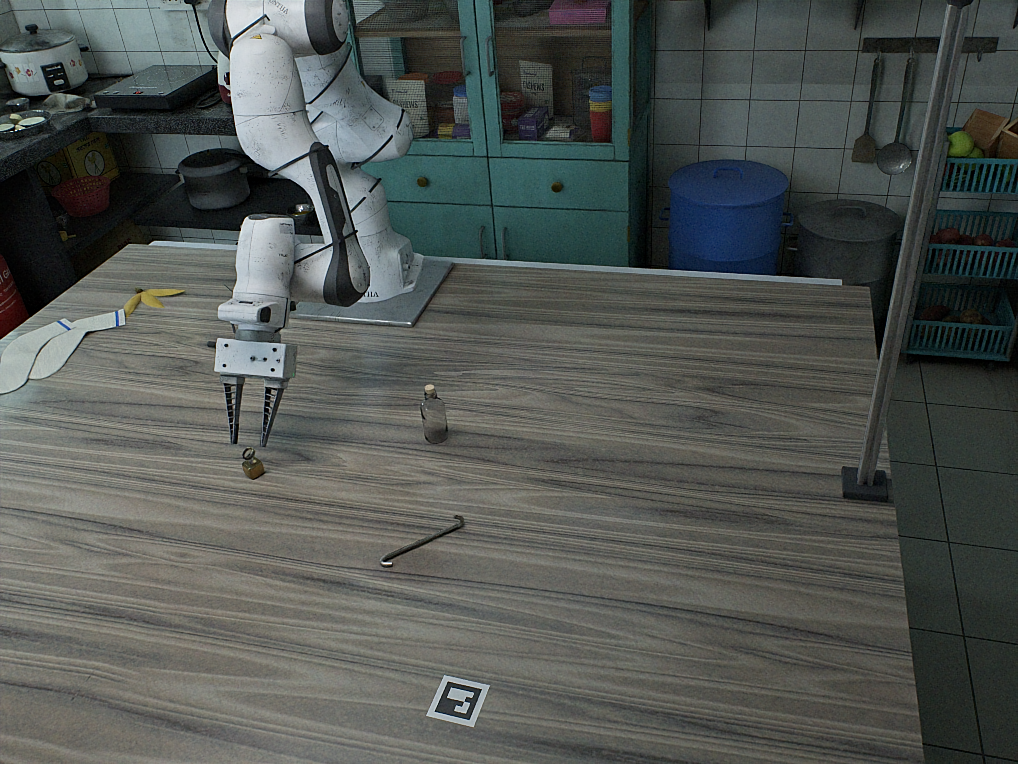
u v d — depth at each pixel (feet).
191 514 4.494
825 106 9.134
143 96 9.513
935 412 8.777
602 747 3.274
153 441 5.025
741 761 3.189
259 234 4.512
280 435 4.986
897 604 3.713
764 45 8.965
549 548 4.121
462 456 4.718
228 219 10.379
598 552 4.078
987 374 9.227
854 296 5.773
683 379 5.150
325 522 4.374
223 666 3.700
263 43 4.342
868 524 4.100
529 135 9.195
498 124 8.717
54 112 9.936
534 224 9.221
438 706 3.466
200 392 5.401
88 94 10.448
